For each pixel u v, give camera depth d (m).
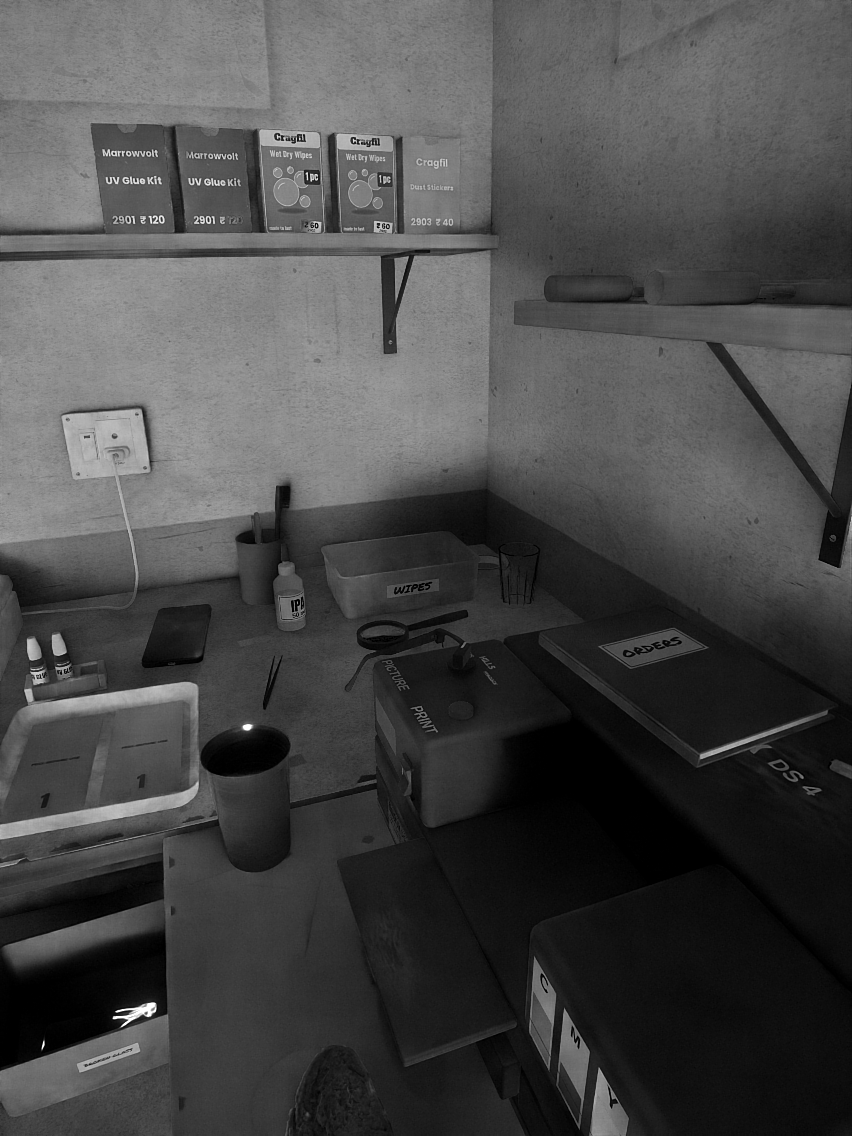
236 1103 0.409
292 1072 0.427
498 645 0.611
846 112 0.540
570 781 0.538
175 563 1.164
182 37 0.924
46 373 1.007
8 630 0.944
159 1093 0.952
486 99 1.080
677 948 0.325
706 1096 0.262
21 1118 0.917
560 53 0.894
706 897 0.352
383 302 1.128
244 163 0.850
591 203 0.880
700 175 0.699
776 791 0.426
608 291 0.444
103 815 0.631
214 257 1.030
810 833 0.392
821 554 0.620
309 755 0.731
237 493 1.159
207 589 1.147
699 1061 0.275
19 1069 0.888
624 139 0.801
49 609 1.082
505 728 0.498
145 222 0.829
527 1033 0.364
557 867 0.471
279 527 1.095
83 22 0.883
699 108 0.686
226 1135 0.393
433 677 0.562
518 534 1.211
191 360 1.067
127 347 1.032
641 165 0.780
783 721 0.475
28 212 0.934
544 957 0.328
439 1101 0.410
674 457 0.800
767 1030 0.286
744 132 0.638
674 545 0.822
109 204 0.812
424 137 0.907
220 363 1.083
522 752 0.507
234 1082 0.421
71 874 0.651
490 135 1.101
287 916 0.539
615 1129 0.278
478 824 0.512
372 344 1.151
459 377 1.220
